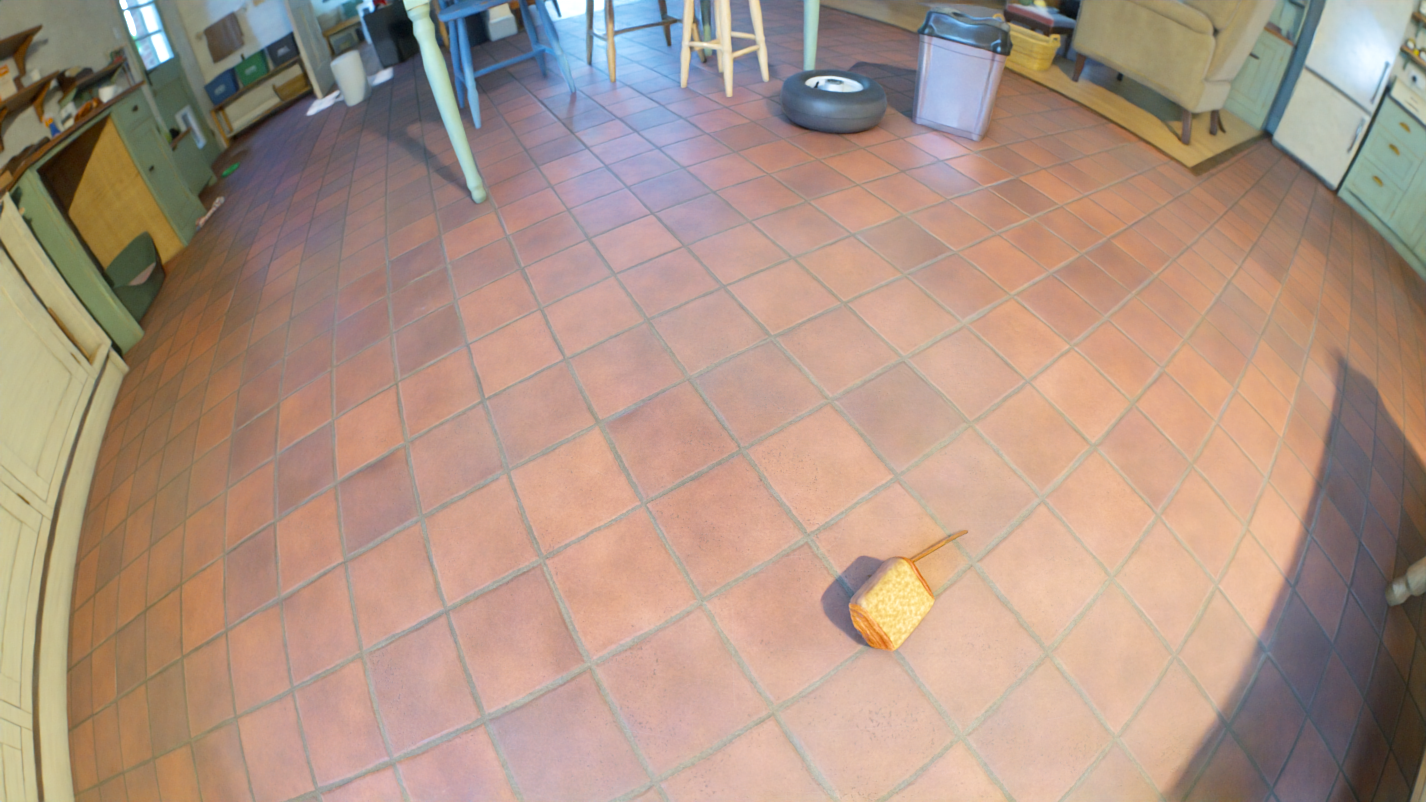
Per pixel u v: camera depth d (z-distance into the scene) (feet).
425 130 5.396
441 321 3.035
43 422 1.571
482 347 2.871
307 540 2.091
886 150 4.265
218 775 1.238
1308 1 4.369
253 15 6.982
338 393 2.697
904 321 2.914
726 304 3.013
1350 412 2.431
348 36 14.913
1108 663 1.722
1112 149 4.787
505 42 8.346
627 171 4.078
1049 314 2.967
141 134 3.316
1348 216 5.240
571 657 1.849
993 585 1.985
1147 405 2.525
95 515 1.991
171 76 5.376
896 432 2.461
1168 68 4.853
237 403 2.684
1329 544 1.840
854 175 3.954
